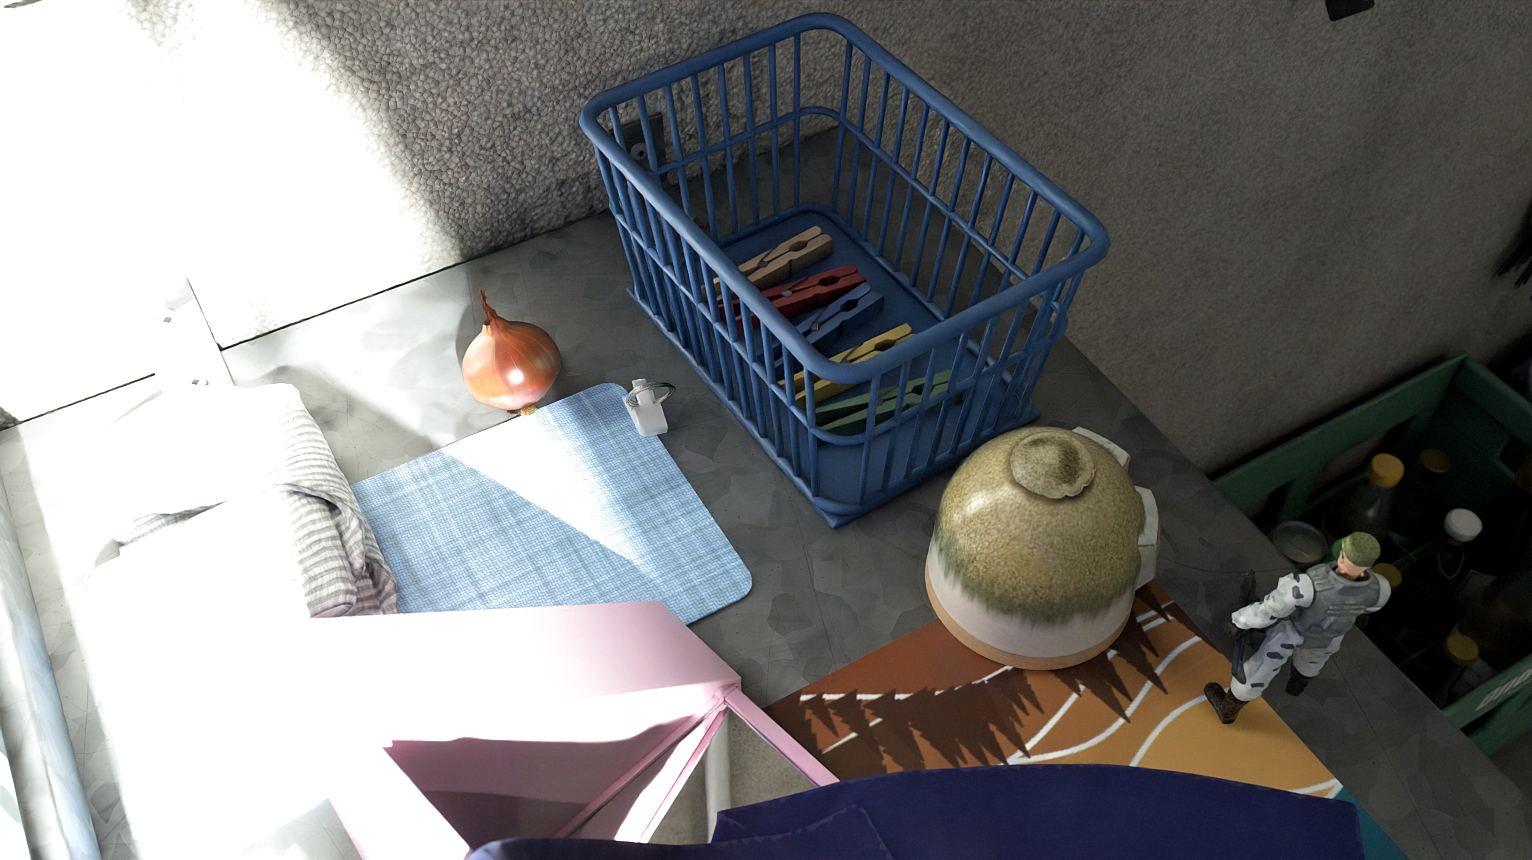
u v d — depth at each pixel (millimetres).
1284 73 958
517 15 613
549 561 565
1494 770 504
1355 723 517
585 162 690
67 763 492
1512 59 1113
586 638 470
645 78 603
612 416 617
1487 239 1332
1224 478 1346
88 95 539
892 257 687
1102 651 533
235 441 590
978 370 544
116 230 584
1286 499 1472
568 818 477
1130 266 1027
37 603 554
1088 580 495
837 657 536
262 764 506
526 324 610
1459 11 1021
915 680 526
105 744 513
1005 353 547
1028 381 589
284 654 372
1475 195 1251
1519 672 1208
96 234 580
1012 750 507
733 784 490
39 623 544
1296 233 1125
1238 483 1366
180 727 502
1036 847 480
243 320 649
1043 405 622
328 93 591
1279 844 481
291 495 550
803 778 492
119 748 510
